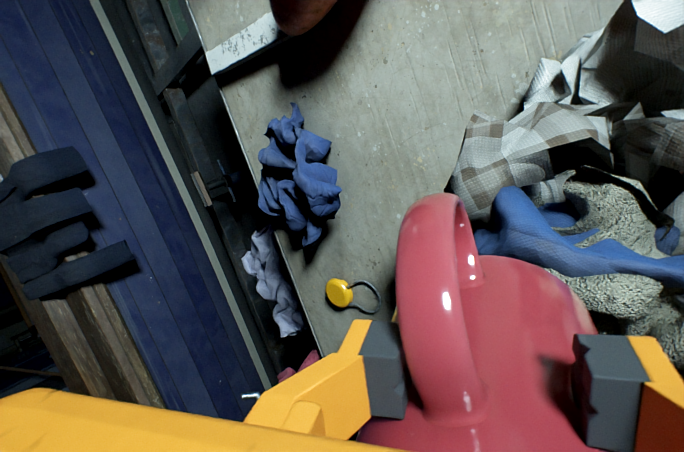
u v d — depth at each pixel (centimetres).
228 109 52.8
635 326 18.6
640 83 22.5
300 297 57.1
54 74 100.4
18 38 96.5
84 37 112.3
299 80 41.9
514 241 19.5
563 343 11.5
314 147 40.0
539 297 13.4
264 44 41.2
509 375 10.0
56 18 106.2
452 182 22.9
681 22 17.7
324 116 41.2
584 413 8.5
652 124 19.1
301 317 82.9
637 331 18.7
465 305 13.1
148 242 106.9
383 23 32.8
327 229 47.5
